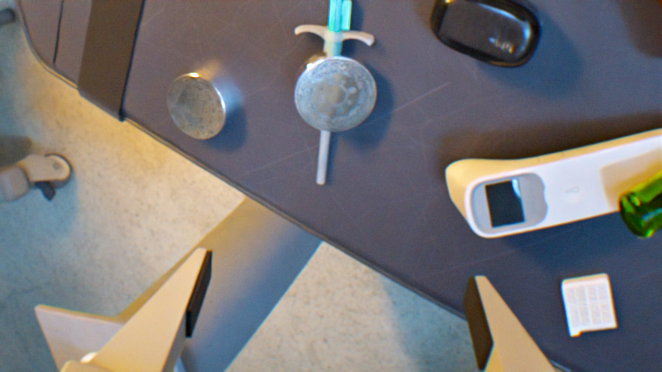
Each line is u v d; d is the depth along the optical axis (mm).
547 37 285
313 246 884
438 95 329
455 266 336
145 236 1759
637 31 254
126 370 140
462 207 292
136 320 159
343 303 1365
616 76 263
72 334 644
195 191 1600
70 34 515
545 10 283
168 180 1655
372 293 1310
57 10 519
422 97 335
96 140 1812
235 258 765
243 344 703
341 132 372
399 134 348
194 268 183
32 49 560
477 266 326
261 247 797
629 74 259
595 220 277
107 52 489
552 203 263
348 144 370
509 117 304
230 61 416
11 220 2210
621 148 244
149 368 140
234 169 433
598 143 260
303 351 1466
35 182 1825
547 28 284
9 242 2255
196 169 1584
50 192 1794
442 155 332
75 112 1848
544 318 301
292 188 404
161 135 476
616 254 270
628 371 269
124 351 147
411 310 1251
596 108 272
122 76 483
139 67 472
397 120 347
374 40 348
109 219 1847
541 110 292
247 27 403
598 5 265
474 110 316
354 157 369
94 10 489
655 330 257
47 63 548
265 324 1531
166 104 462
